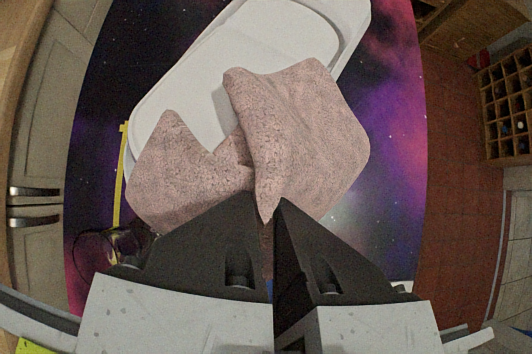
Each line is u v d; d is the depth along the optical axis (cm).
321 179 13.2
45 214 39.2
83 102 38.2
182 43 40.0
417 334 5.9
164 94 14.9
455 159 126.3
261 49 17.7
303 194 13.0
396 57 43.2
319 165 13.1
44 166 38.8
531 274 132.6
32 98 31.7
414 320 6.2
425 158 42.9
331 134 16.1
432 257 123.5
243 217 9.3
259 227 11.9
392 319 6.1
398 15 43.7
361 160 17.6
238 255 7.5
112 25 38.9
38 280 35.4
